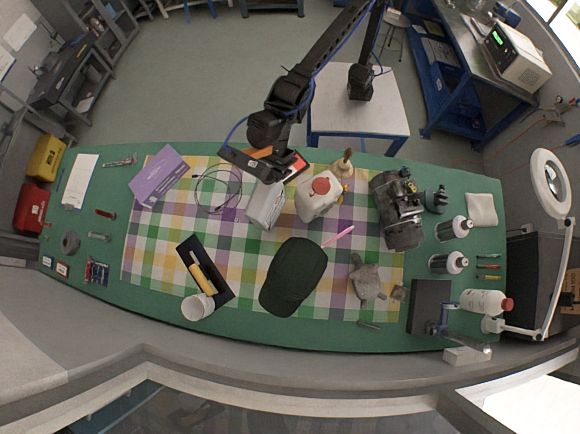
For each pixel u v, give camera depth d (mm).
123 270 811
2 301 343
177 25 2381
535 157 413
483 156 1741
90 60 1982
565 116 740
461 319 718
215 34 2246
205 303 703
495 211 805
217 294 781
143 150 931
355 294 766
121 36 2114
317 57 423
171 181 854
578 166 695
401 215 628
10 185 1373
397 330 729
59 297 638
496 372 484
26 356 224
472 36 1089
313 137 941
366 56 675
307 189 668
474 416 299
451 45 1883
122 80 2178
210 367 545
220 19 2333
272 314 763
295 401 474
